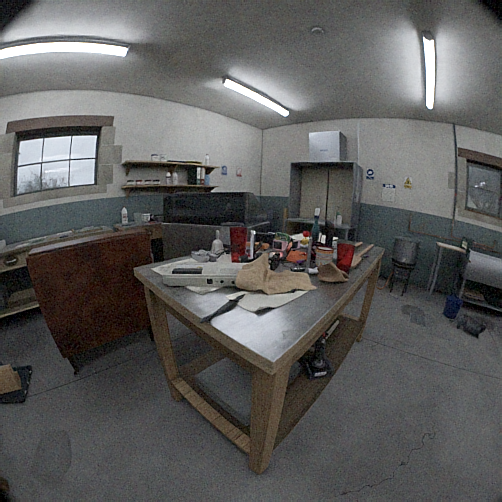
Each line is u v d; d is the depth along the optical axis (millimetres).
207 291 689
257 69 1947
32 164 1544
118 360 1359
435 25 436
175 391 1081
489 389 781
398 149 2797
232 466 724
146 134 2631
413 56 999
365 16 724
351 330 1600
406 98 1887
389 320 2091
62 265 874
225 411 886
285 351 421
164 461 687
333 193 3685
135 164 2589
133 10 612
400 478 505
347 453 759
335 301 648
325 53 1449
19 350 1011
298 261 1022
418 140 2501
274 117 3687
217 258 1062
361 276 891
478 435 489
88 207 2287
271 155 4552
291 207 4003
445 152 2235
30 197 1553
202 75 2040
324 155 3356
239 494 567
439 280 2780
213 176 3859
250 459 670
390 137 2822
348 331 1588
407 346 1609
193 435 887
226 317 545
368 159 3217
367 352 1608
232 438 734
